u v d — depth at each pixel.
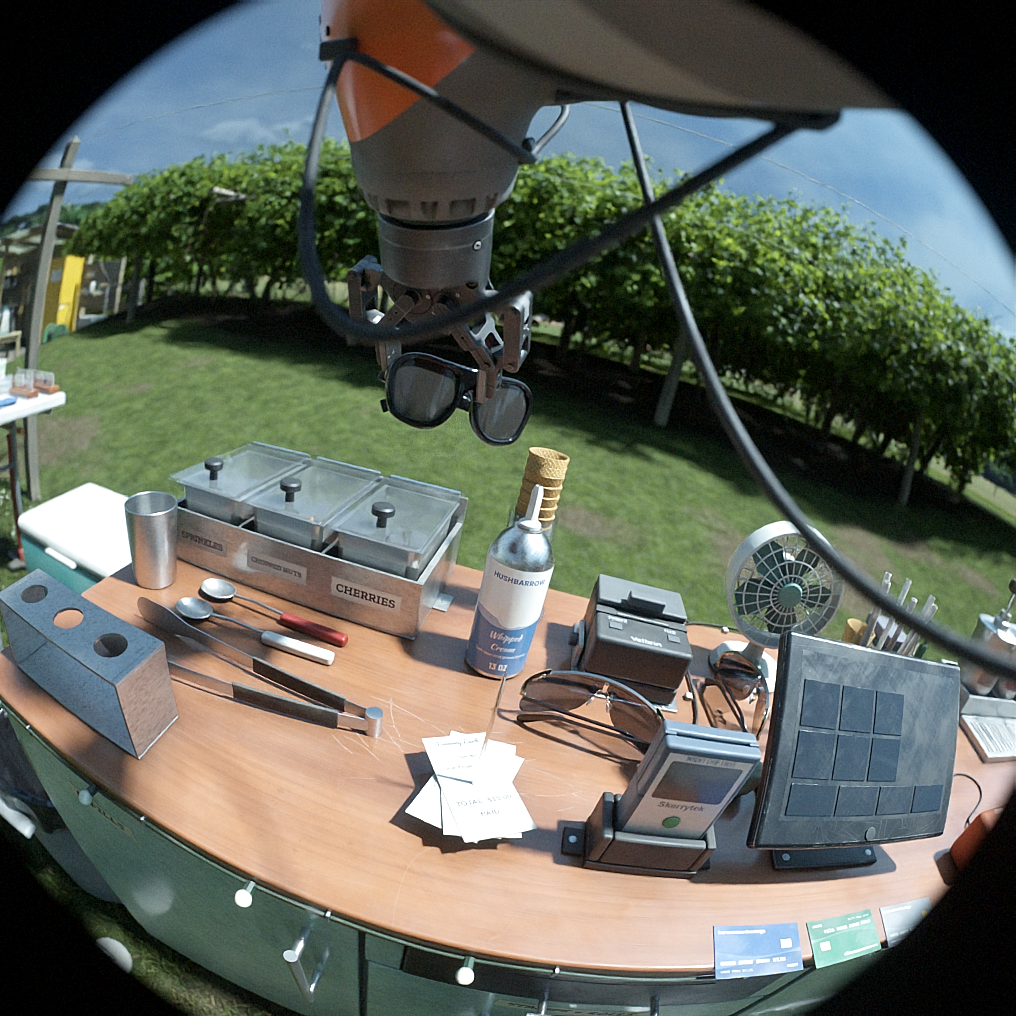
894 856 0.330
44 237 1.450
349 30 0.148
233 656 0.467
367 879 0.298
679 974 0.251
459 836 0.355
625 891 0.321
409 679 0.525
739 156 0.102
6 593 0.315
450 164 0.229
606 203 3.093
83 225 4.091
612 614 0.587
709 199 3.771
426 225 0.281
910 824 0.299
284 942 0.346
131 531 0.502
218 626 0.518
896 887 0.289
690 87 0.078
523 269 3.775
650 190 0.210
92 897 0.596
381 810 0.363
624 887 0.325
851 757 0.336
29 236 5.241
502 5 0.067
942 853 0.314
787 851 0.353
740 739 0.314
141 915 0.492
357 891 0.286
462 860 0.333
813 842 0.305
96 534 1.207
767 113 0.092
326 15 0.147
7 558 1.488
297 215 3.974
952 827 0.349
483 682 0.546
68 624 0.425
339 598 0.586
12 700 0.299
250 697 0.422
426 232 0.279
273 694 0.422
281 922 0.321
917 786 0.316
